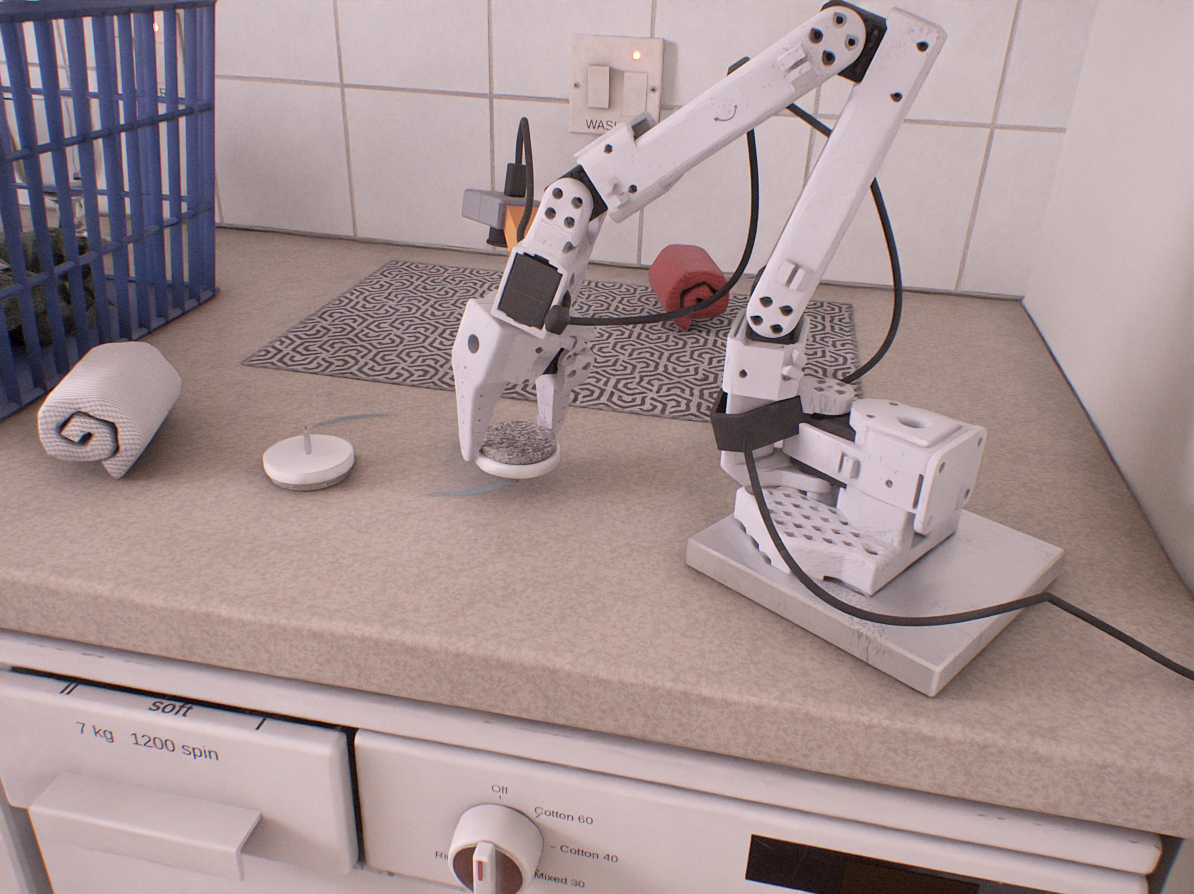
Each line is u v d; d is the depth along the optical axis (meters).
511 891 0.484
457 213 0.984
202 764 0.511
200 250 0.836
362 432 0.617
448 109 0.939
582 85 0.894
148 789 0.529
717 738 0.422
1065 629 0.457
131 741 0.514
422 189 0.980
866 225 0.905
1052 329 0.801
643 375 0.715
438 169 0.968
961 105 0.845
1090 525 0.543
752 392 0.462
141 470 0.564
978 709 0.406
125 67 0.667
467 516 0.529
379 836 0.522
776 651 0.434
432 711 0.479
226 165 1.014
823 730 0.408
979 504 0.560
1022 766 0.394
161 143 1.019
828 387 0.479
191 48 0.736
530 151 0.519
